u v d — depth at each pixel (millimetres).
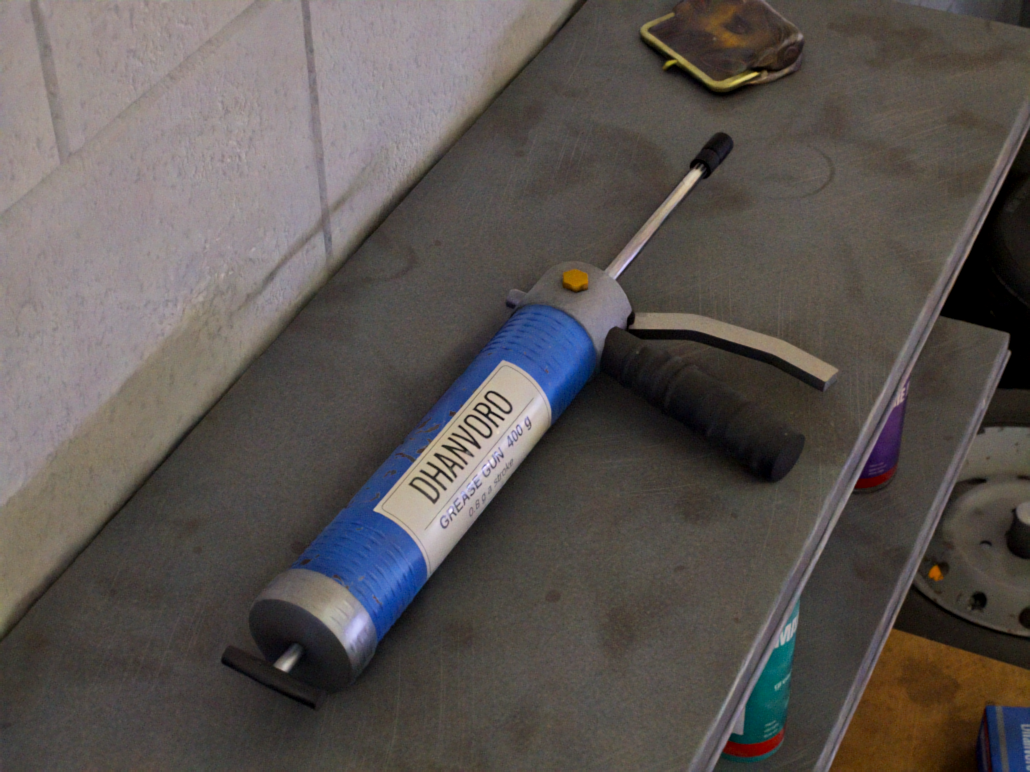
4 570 940
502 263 1175
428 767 871
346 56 1130
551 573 967
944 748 1736
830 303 1137
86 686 912
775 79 1337
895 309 1132
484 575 967
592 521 996
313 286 1170
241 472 1030
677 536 986
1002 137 1278
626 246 1127
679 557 974
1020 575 2151
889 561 1363
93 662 924
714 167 1199
